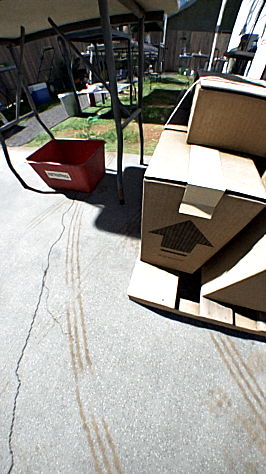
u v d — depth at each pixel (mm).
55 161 882
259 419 292
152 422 313
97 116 1646
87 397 347
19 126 1742
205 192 170
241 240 245
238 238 256
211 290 318
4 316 465
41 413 322
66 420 316
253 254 204
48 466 260
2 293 511
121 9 362
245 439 273
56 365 389
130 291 386
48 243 632
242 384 343
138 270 419
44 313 472
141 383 363
